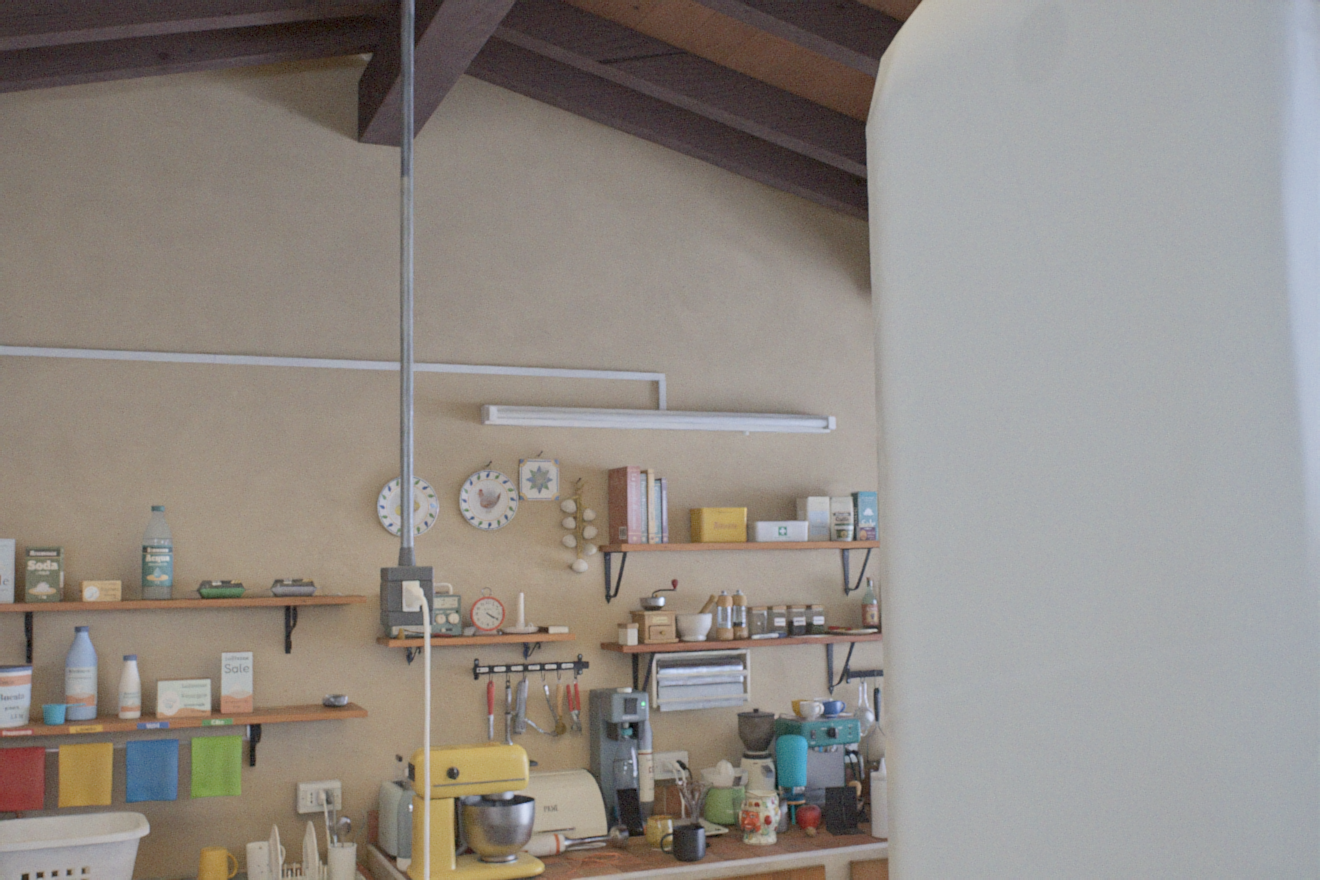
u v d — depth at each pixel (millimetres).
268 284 3898
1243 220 70
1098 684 78
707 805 4083
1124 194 76
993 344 88
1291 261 68
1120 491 76
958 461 91
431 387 4067
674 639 4143
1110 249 77
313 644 3863
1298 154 68
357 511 3945
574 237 4294
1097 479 78
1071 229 81
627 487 4097
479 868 3372
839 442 4621
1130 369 76
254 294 3880
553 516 4186
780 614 4473
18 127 3660
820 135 3964
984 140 89
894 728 100
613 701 3969
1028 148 85
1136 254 75
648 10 3626
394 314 4040
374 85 3799
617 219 4359
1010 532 86
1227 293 70
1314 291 67
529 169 4253
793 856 3641
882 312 102
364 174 4039
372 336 4008
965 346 91
